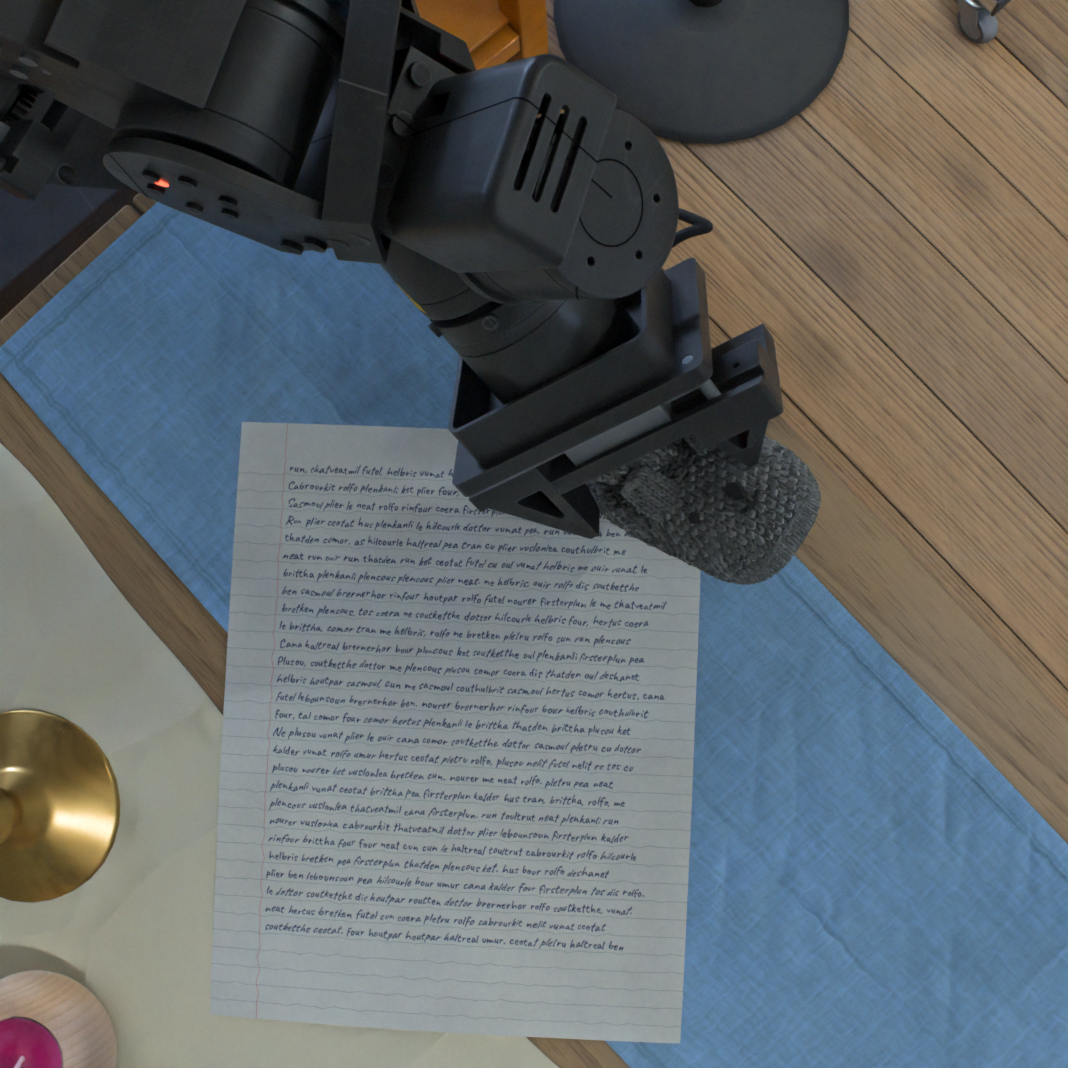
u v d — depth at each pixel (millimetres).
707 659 619
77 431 641
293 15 387
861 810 609
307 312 643
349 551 630
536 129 373
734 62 1392
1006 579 1352
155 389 642
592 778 615
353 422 636
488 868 612
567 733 617
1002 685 614
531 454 489
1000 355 1376
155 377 643
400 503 631
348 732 621
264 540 632
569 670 620
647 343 459
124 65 365
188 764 622
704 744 615
